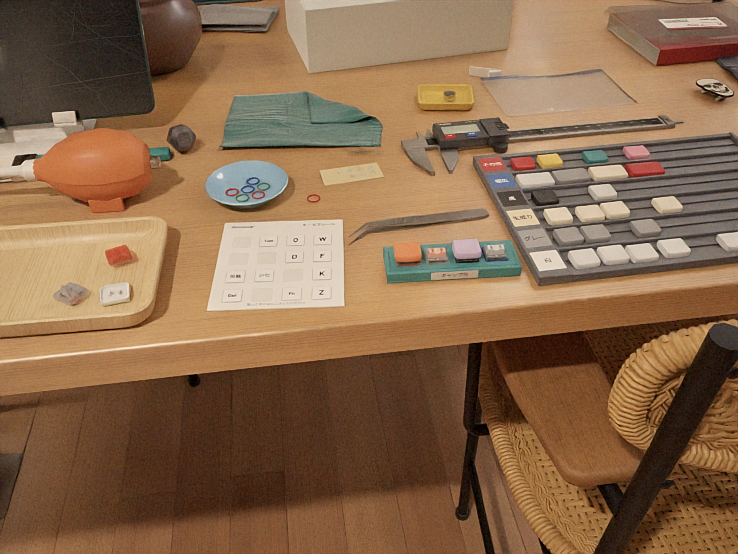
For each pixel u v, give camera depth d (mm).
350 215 498
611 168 529
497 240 473
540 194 503
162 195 522
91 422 1262
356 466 1182
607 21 786
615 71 682
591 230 469
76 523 1107
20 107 567
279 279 443
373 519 1105
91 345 401
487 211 495
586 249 452
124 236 473
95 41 562
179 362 411
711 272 444
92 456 1205
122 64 570
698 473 670
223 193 516
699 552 608
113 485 1160
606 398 497
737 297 444
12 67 558
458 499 1130
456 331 428
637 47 724
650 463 397
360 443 1218
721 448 406
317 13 653
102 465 1190
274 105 634
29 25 552
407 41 694
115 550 1071
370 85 665
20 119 569
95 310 418
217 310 421
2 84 560
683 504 645
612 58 706
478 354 683
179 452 1209
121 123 612
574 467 454
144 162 494
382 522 1101
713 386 337
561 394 501
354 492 1143
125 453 1209
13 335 402
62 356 396
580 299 426
